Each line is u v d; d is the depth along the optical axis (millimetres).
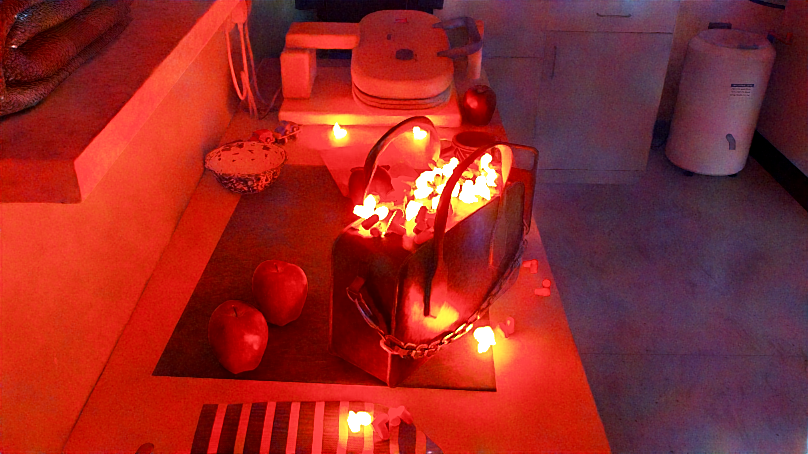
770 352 2365
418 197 986
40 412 797
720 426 2078
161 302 1099
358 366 956
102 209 961
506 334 1035
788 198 3303
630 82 3084
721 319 2513
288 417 894
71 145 329
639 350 2361
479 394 942
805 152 3212
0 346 713
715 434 2052
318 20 2978
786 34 3380
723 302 2599
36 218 782
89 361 926
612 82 3083
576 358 1007
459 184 1021
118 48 456
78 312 891
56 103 373
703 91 3268
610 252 2874
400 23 1882
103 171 349
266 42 2201
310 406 912
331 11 2285
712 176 3483
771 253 2892
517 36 2984
